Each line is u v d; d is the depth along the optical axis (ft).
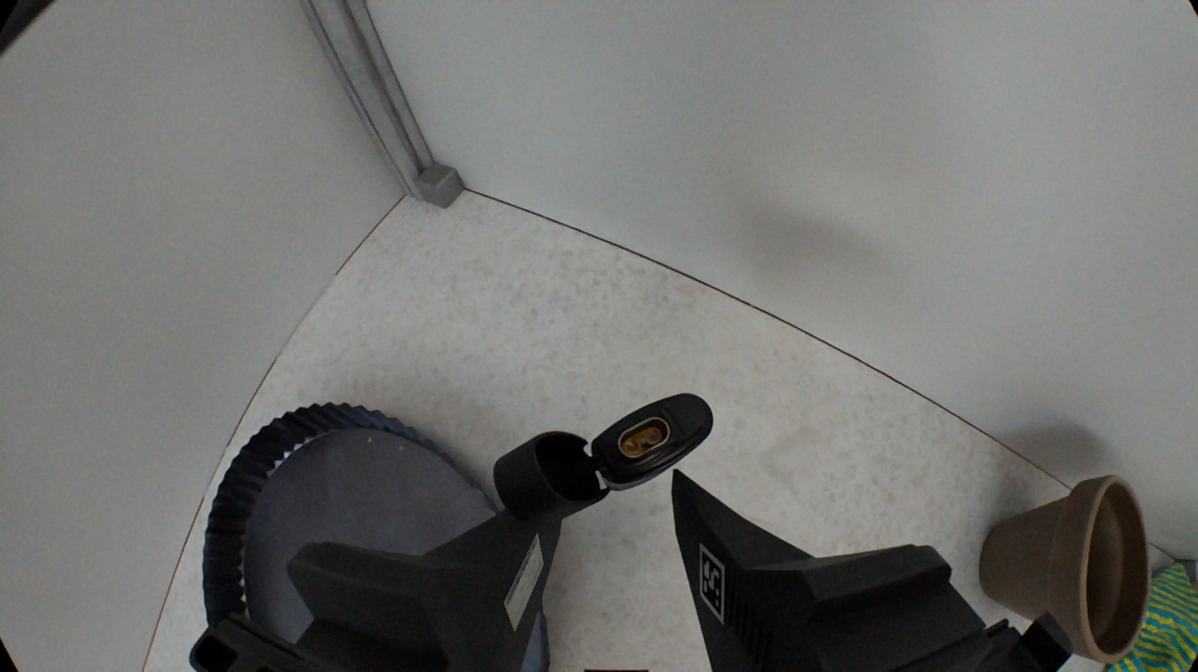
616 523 0.634
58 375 0.232
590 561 0.605
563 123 0.622
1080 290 0.267
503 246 0.900
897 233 0.447
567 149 0.680
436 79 0.642
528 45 0.491
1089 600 0.254
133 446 0.407
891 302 0.559
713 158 0.537
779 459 0.668
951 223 0.371
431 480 0.666
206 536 0.484
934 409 0.682
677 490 0.344
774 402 0.717
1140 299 0.189
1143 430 0.262
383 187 0.919
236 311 0.631
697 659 0.514
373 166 0.850
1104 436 0.352
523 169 0.800
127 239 0.326
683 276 0.847
